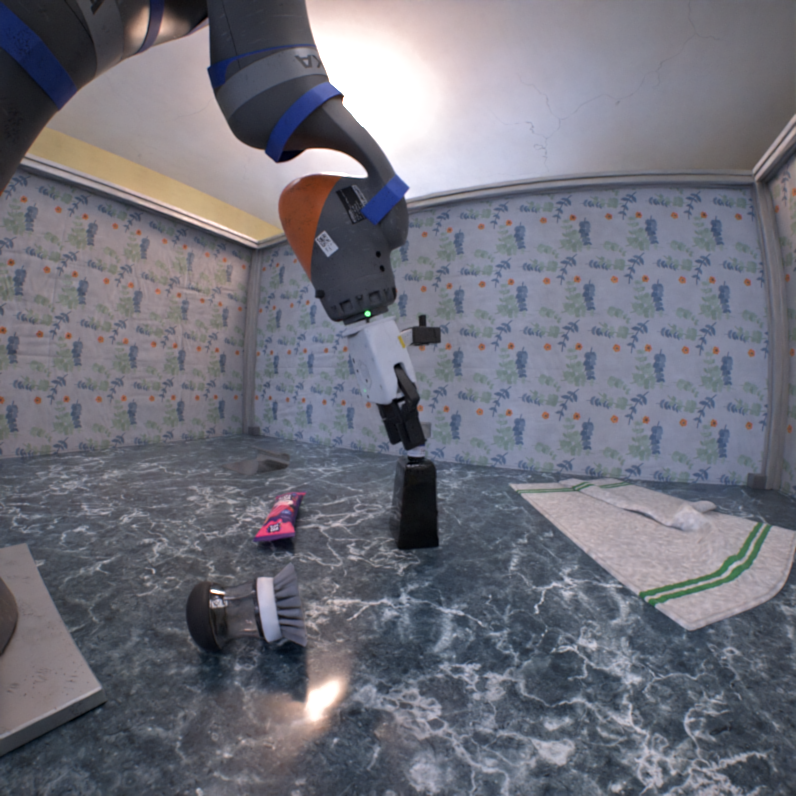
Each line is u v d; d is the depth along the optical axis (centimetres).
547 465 92.1
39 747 10.1
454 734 16.8
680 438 75.0
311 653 24.4
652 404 78.6
